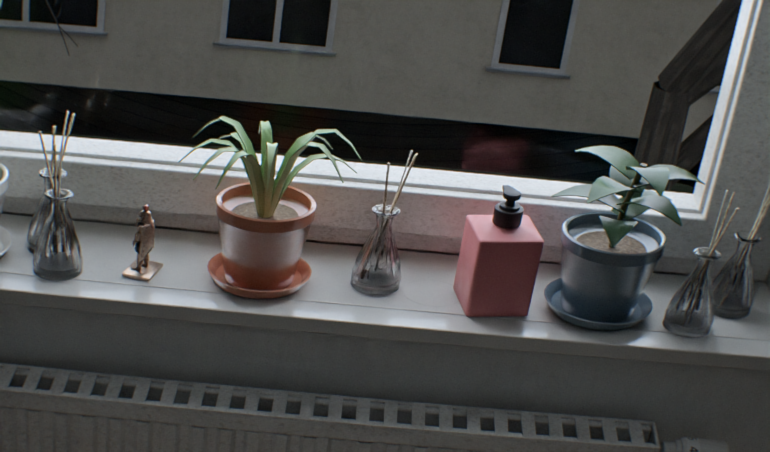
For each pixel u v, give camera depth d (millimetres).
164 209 2034
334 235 2074
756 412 2012
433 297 1971
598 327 1920
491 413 1977
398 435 1931
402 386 2002
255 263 1898
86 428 1939
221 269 1974
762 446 2043
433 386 2000
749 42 1890
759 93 1919
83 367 2000
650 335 1933
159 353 1984
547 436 1940
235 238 1883
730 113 1947
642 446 1930
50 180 1874
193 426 1934
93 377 1957
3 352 1991
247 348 1976
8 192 2026
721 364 1916
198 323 1957
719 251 2046
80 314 1955
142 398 1925
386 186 1884
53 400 1917
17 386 1965
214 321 1901
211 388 1968
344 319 1899
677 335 1939
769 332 1967
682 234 2034
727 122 1957
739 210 2011
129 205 2032
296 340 1967
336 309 1920
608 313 1926
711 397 2000
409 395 2009
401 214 2029
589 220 1966
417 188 2023
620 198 1917
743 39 1902
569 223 1937
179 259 1999
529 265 1901
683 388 1993
